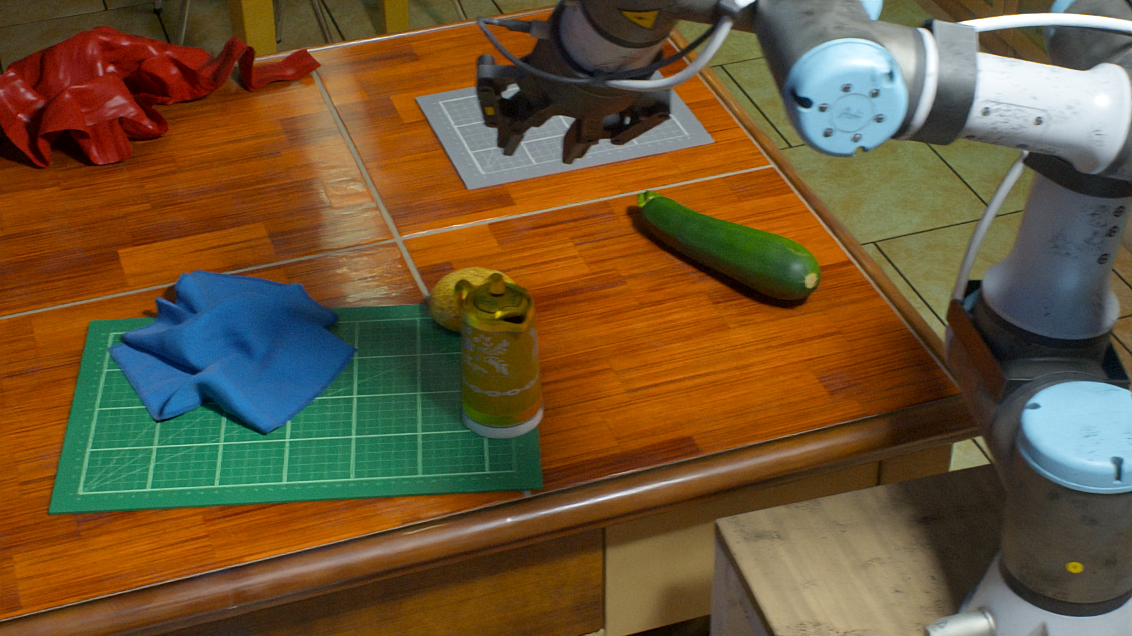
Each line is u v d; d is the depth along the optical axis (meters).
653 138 1.850
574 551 1.504
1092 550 1.222
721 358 1.578
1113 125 1.090
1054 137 1.094
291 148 1.853
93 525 1.429
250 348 1.577
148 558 1.400
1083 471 1.189
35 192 1.798
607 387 1.550
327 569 1.397
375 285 1.669
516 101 1.334
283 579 1.389
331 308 1.643
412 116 1.897
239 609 1.393
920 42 1.068
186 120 1.899
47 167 1.833
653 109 1.308
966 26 1.079
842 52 1.035
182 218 1.758
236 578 1.383
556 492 1.450
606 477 1.464
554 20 1.222
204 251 1.715
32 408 1.541
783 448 1.487
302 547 1.407
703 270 1.679
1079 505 1.203
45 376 1.574
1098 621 1.259
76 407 1.537
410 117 1.896
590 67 1.211
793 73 1.049
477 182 1.793
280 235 1.733
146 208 1.773
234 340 1.579
